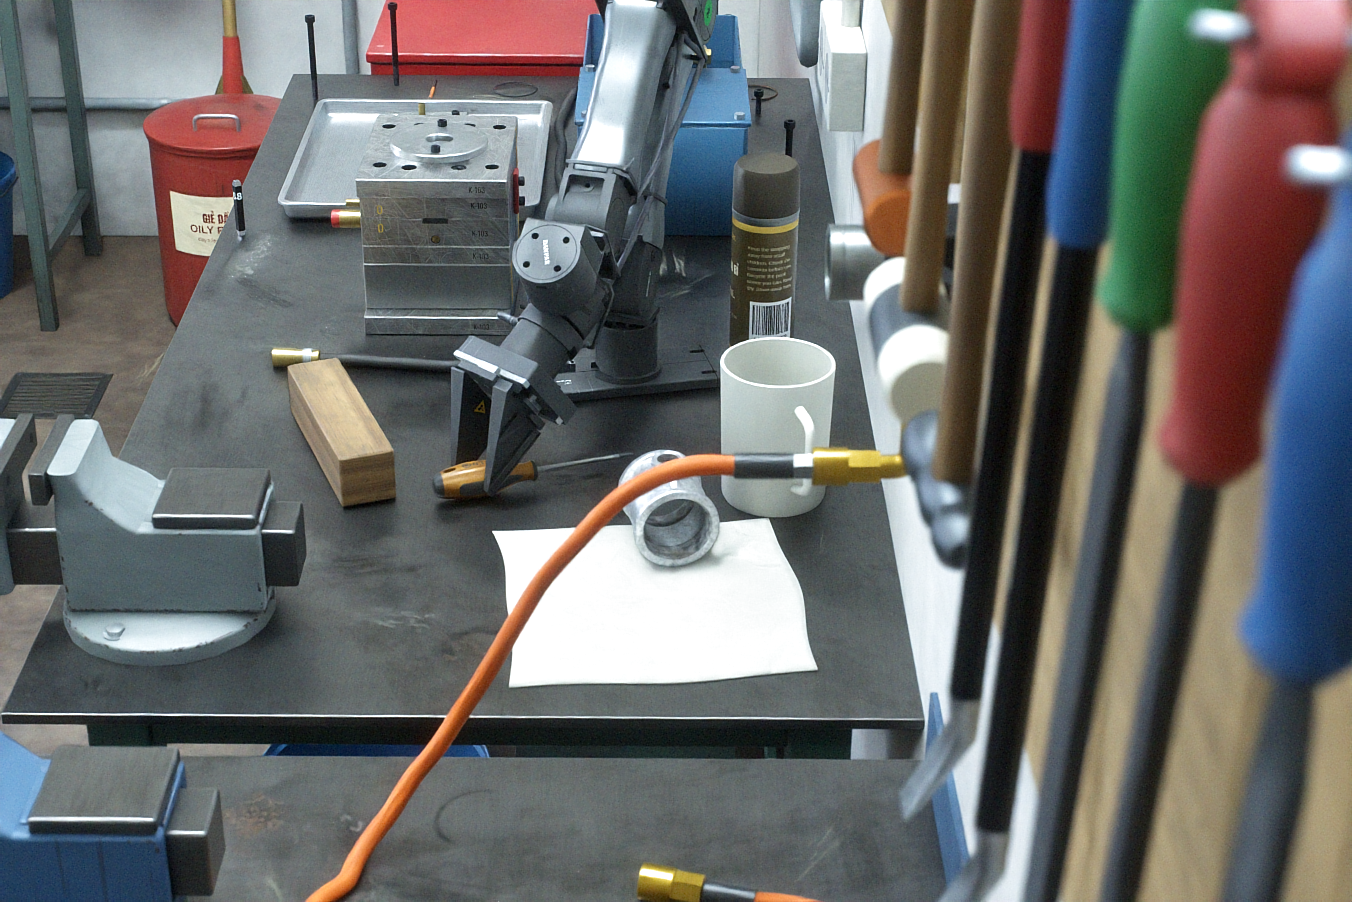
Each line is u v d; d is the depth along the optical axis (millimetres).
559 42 3040
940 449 880
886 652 1748
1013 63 803
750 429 1896
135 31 4441
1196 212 470
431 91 2906
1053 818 637
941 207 976
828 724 1669
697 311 2315
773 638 1761
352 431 1959
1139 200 547
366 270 2244
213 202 4072
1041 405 681
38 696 1682
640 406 2121
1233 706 625
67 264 4521
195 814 1415
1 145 4556
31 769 1433
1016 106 719
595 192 1980
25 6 4415
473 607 1800
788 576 1845
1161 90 531
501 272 2246
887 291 1028
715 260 2434
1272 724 436
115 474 1748
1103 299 566
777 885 1495
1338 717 529
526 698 1687
